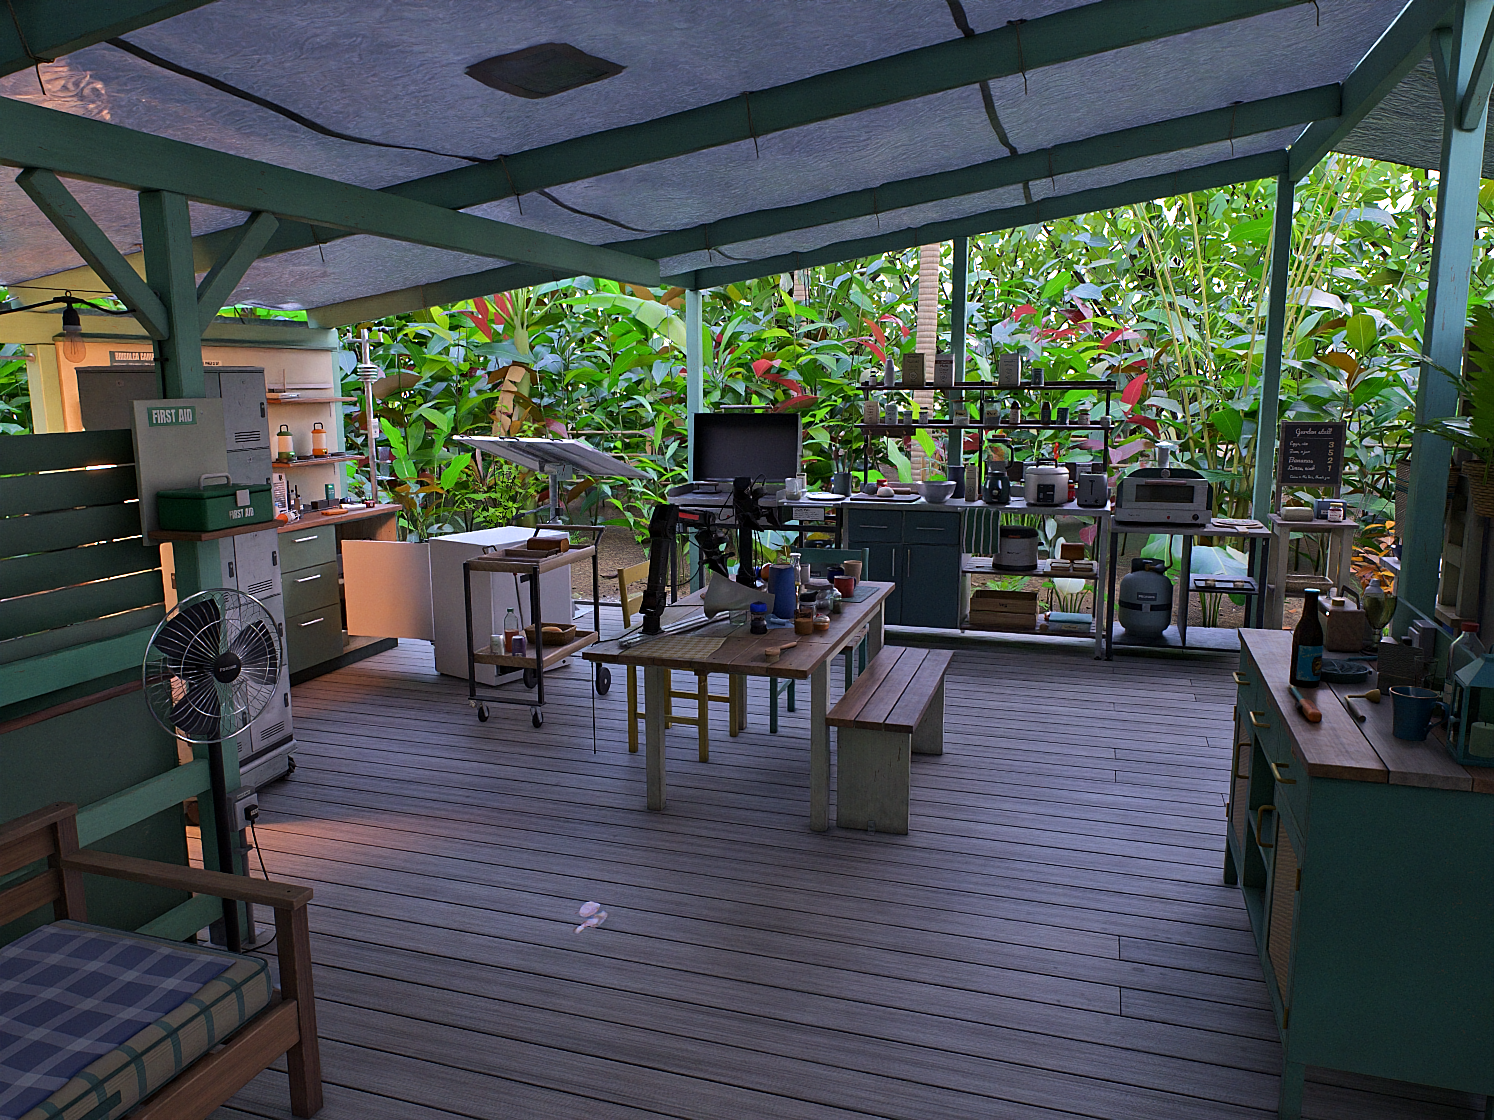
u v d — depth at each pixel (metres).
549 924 3.353
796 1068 2.646
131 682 2.960
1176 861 3.757
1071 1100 2.522
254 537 4.295
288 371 6.353
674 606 4.444
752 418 7.409
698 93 3.491
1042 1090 2.558
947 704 5.571
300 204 3.348
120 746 2.937
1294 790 2.467
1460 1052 2.285
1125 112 4.524
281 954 2.414
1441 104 4.771
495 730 5.207
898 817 3.982
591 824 4.103
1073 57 3.376
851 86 3.585
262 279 5.278
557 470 7.488
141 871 2.512
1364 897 2.294
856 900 3.493
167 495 2.821
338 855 3.850
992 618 6.666
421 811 4.237
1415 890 2.260
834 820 4.132
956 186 5.389
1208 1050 2.705
